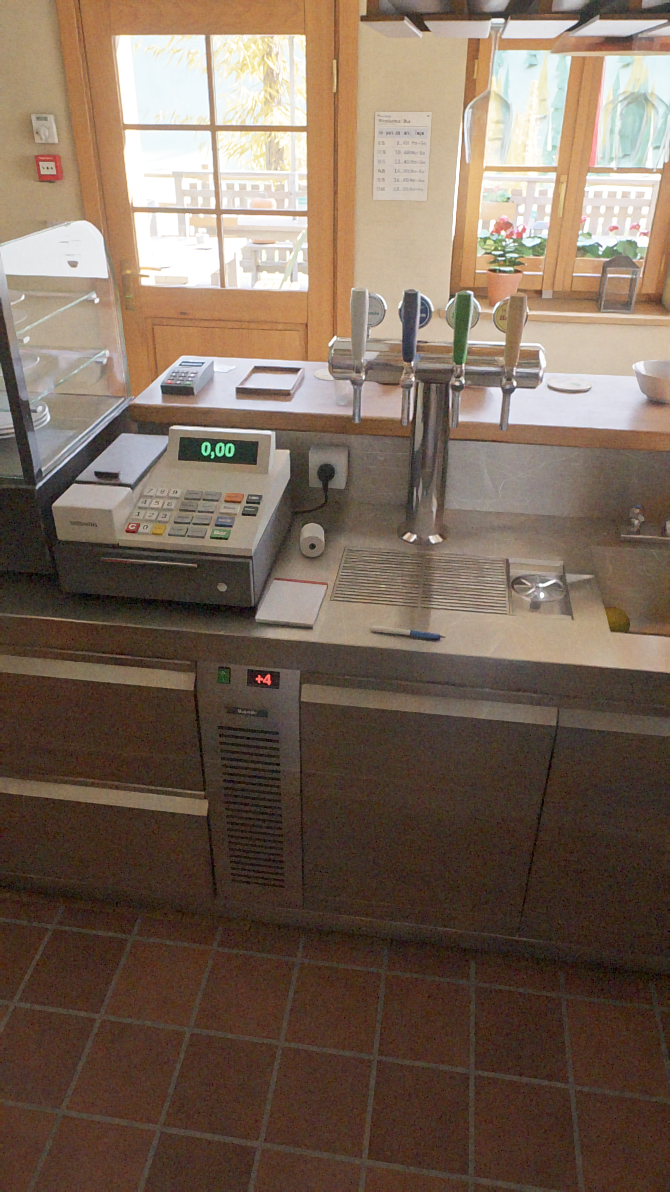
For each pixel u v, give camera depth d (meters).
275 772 1.654
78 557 1.515
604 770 1.530
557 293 3.600
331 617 1.517
